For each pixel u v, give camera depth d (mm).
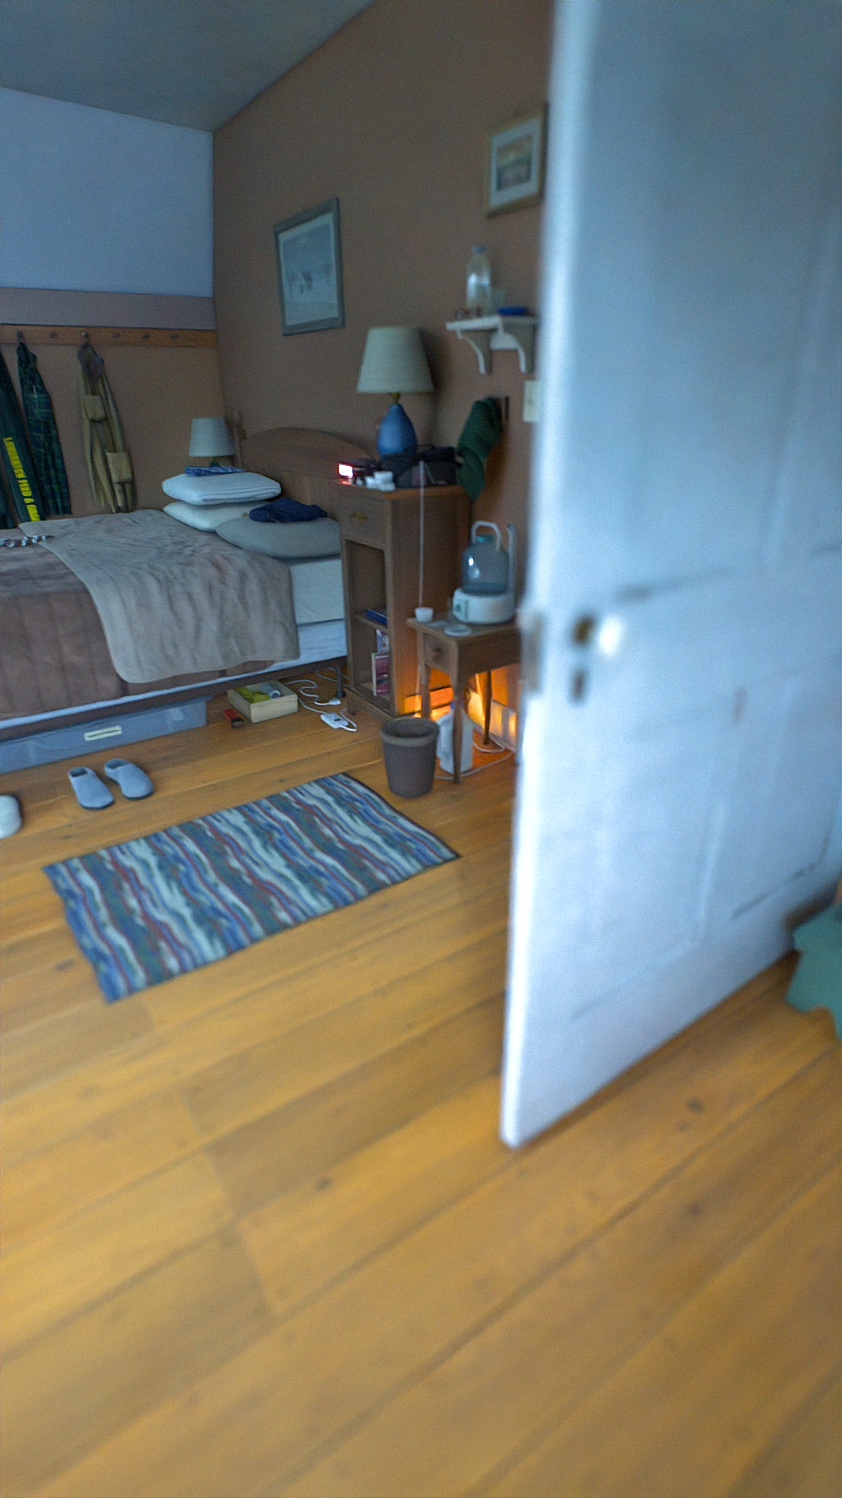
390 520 2479
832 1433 961
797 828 1541
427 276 2553
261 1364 1038
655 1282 1126
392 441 2639
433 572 2660
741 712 1236
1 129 3177
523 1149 1326
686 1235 1188
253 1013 1624
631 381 827
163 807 2438
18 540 3194
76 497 4158
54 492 3991
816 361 1011
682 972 1456
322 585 2946
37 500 3899
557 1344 1055
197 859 2150
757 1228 1197
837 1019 1536
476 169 2237
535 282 2153
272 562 2792
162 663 2610
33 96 3157
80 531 3464
